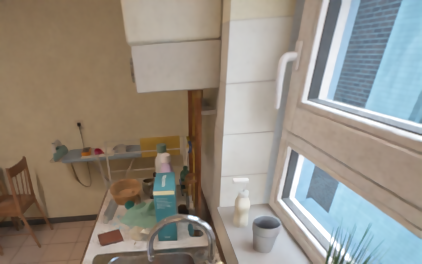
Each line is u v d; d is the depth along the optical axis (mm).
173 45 813
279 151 912
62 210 3054
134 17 768
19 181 2820
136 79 862
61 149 2465
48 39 2119
